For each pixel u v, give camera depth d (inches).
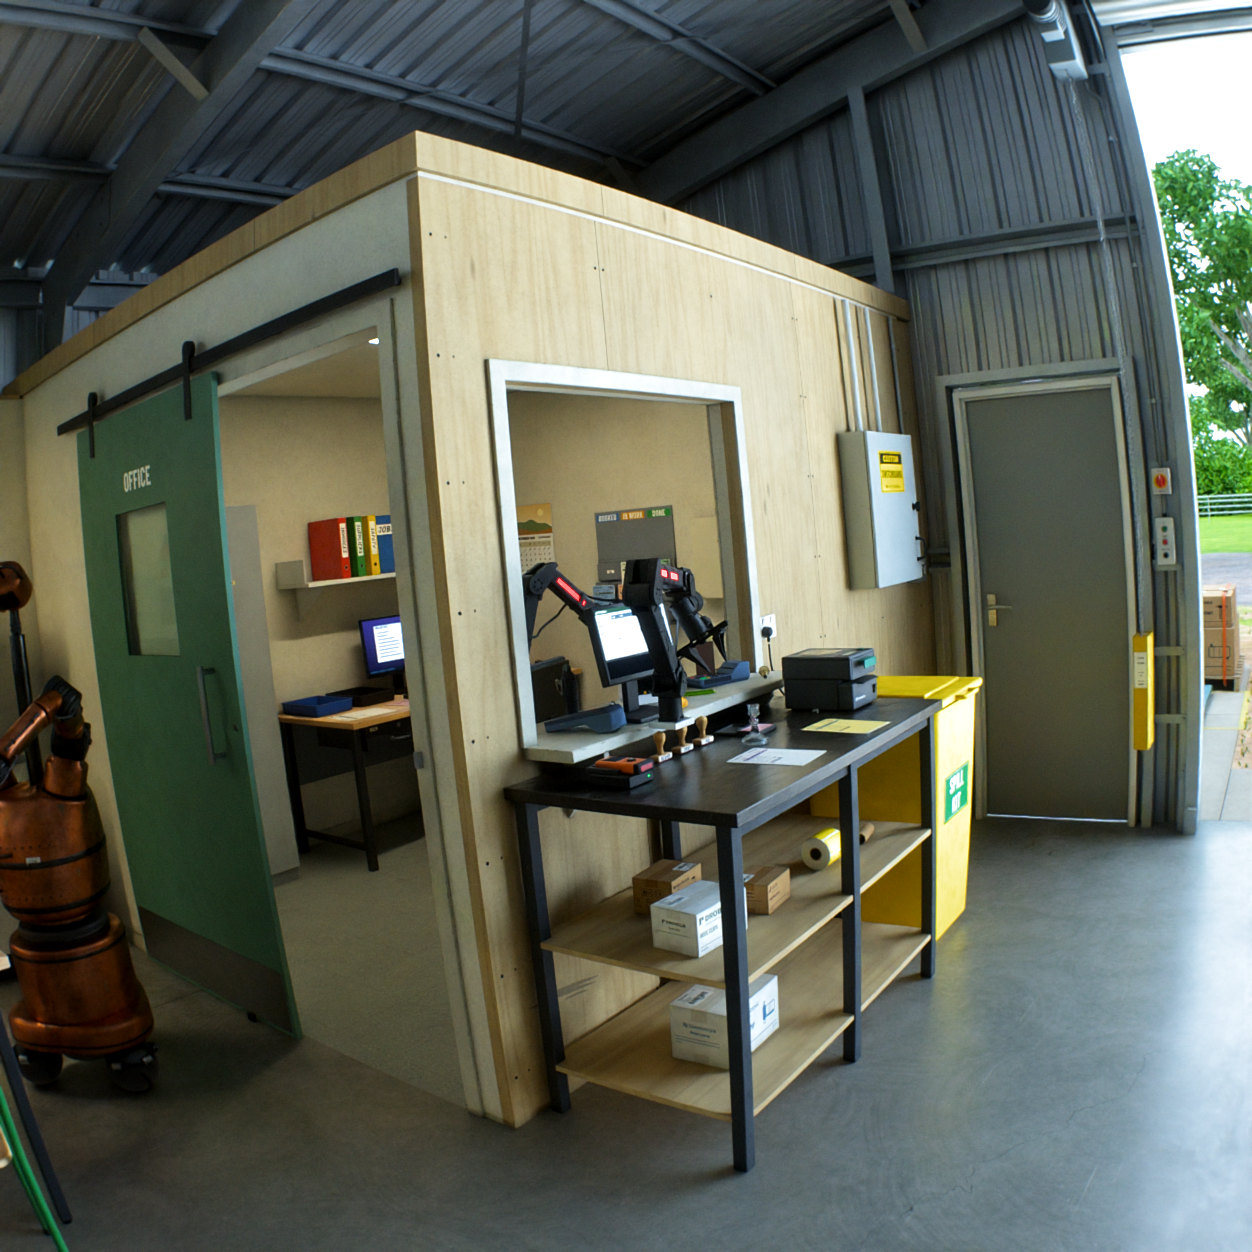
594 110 186.54
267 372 109.88
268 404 202.50
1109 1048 95.07
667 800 87.44
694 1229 77.41
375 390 214.57
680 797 88.01
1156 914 126.80
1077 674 172.10
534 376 101.16
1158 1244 61.68
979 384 178.08
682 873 103.13
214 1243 75.44
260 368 107.04
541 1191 85.27
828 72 179.42
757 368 137.57
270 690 182.84
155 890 138.63
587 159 199.14
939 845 128.13
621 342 113.32
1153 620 160.63
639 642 110.02
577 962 105.53
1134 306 156.91
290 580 201.06
